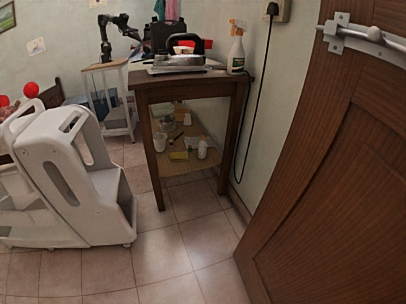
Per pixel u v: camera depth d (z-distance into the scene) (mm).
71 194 651
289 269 390
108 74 2125
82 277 685
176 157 1031
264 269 526
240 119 859
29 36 1280
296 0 347
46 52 1546
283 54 487
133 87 522
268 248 509
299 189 344
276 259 453
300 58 430
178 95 640
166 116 1299
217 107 1082
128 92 2408
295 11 371
